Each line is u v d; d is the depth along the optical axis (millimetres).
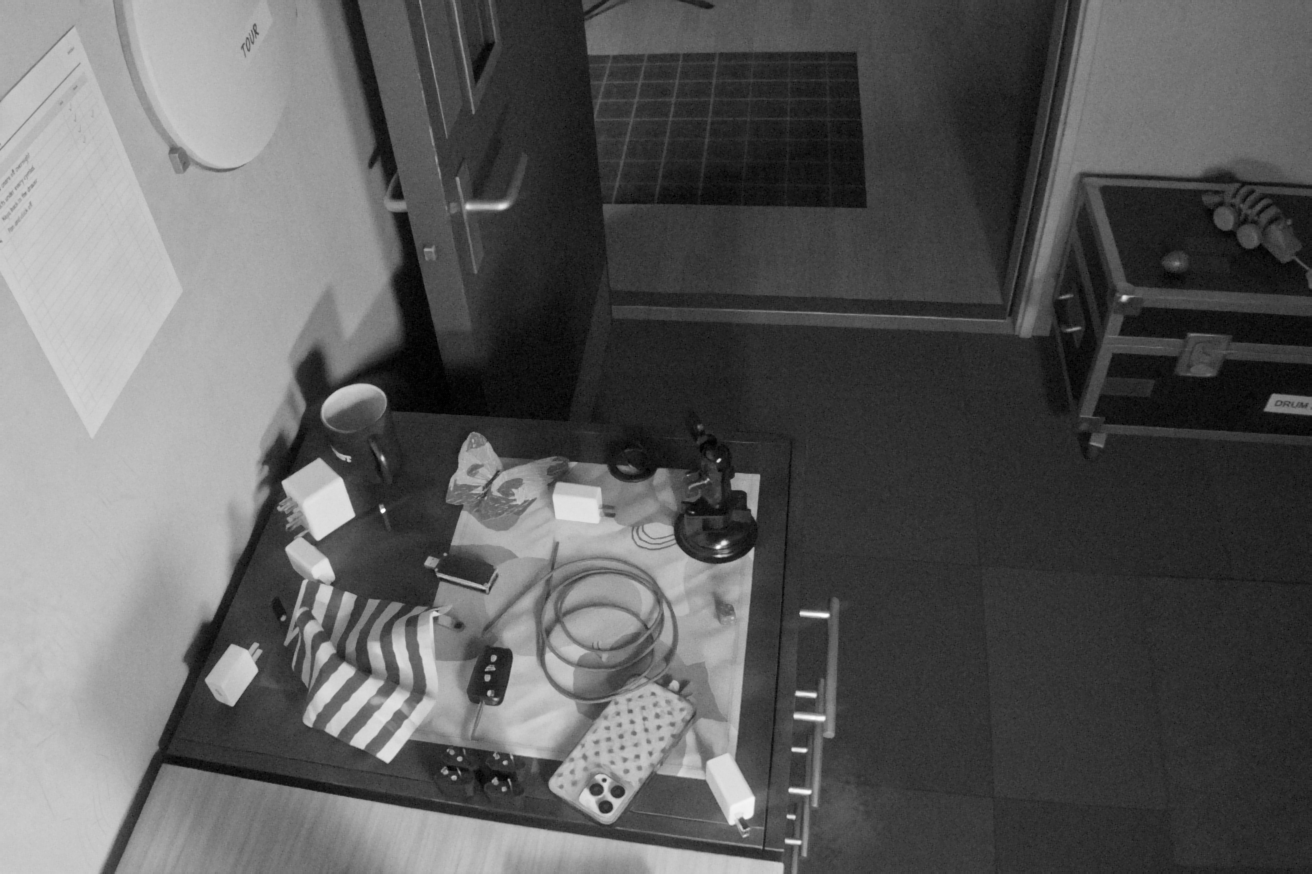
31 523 918
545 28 1893
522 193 1790
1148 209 2031
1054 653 1935
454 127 1414
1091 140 2121
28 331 900
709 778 964
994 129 3103
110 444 1025
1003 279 2653
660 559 1166
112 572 1039
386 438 1281
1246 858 1585
